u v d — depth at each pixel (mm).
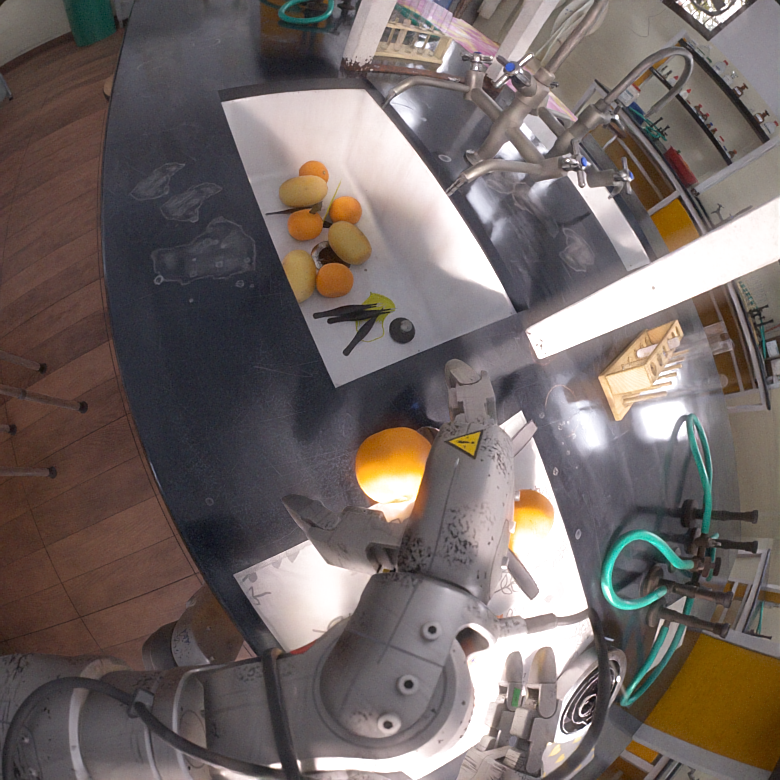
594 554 304
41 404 692
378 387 257
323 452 234
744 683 205
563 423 317
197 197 235
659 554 355
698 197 1247
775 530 1255
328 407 242
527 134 448
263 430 223
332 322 461
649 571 340
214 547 194
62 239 781
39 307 723
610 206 577
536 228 372
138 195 214
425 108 366
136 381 196
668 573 361
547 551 281
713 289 1519
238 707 57
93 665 52
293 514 163
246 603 192
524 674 246
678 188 1135
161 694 53
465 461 123
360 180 507
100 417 780
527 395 306
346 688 62
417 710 56
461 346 291
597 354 361
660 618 315
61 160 781
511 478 133
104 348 818
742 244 108
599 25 1015
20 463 620
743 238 106
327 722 57
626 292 206
